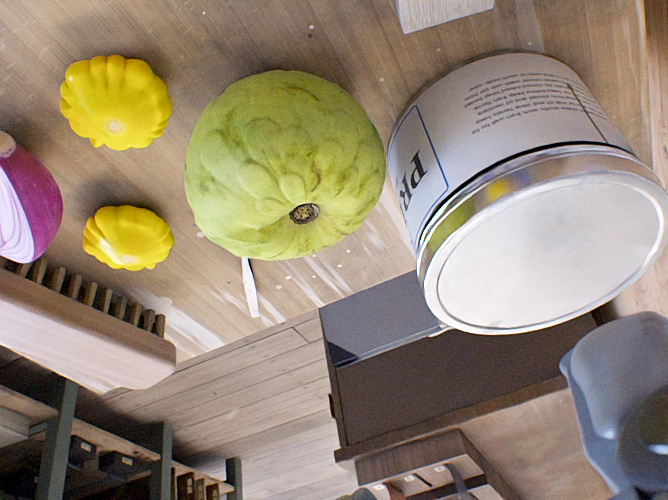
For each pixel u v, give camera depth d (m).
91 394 2.300
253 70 0.300
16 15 0.262
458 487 1.051
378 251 0.427
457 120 0.290
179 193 0.357
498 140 0.270
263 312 0.465
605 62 0.327
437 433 1.084
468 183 0.268
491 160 0.266
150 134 0.296
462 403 1.090
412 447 1.096
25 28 0.267
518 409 1.052
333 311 1.099
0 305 0.345
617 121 0.362
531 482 1.416
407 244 0.425
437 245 0.273
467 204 0.262
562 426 1.152
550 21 0.302
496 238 0.271
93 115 0.274
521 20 0.299
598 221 0.272
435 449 1.075
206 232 0.283
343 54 0.300
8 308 0.348
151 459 2.437
